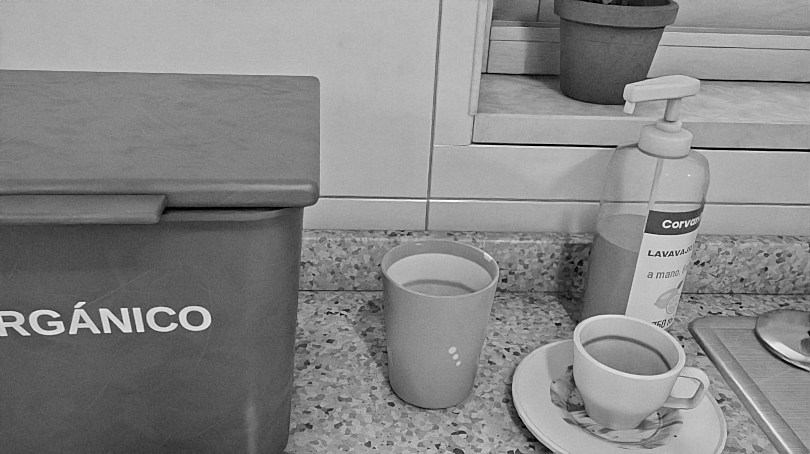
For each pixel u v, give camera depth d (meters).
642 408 0.398
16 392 0.330
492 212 0.556
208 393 0.344
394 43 0.488
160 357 0.328
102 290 0.304
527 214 0.558
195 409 0.348
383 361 0.480
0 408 0.334
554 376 0.454
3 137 0.311
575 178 0.546
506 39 0.618
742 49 0.636
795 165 0.552
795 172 0.555
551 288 0.572
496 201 0.552
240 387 0.344
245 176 0.284
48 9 0.465
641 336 0.438
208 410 0.350
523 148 0.532
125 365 0.328
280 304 0.327
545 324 0.531
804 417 0.445
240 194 0.280
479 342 0.423
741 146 0.543
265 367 0.342
